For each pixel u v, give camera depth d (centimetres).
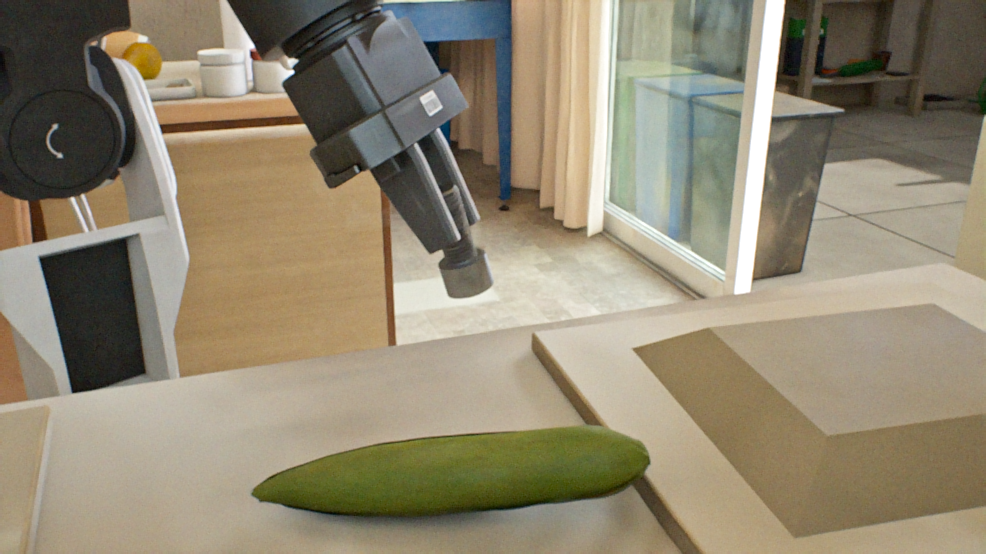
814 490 36.9
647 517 39.0
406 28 50.2
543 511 39.4
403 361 53.2
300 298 169.6
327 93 45.7
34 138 68.4
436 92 50.0
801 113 278.9
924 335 47.7
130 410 47.8
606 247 331.9
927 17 542.1
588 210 326.9
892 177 424.9
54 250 70.3
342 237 168.0
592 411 45.3
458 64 465.9
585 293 289.9
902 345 46.6
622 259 319.8
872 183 415.0
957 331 48.2
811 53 520.9
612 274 305.9
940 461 38.4
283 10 44.5
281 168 159.4
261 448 44.3
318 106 46.2
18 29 64.8
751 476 39.3
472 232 348.8
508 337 56.3
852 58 589.8
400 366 52.6
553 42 341.8
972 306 57.5
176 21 444.7
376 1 47.2
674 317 56.0
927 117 560.4
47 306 70.3
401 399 48.9
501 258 321.1
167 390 49.9
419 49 50.6
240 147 155.7
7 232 139.7
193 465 42.9
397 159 48.0
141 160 77.0
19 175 68.7
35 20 65.4
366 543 37.4
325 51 45.0
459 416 47.2
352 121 45.9
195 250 159.5
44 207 148.4
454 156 466.2
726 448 41.5
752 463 39.8
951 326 48.8
